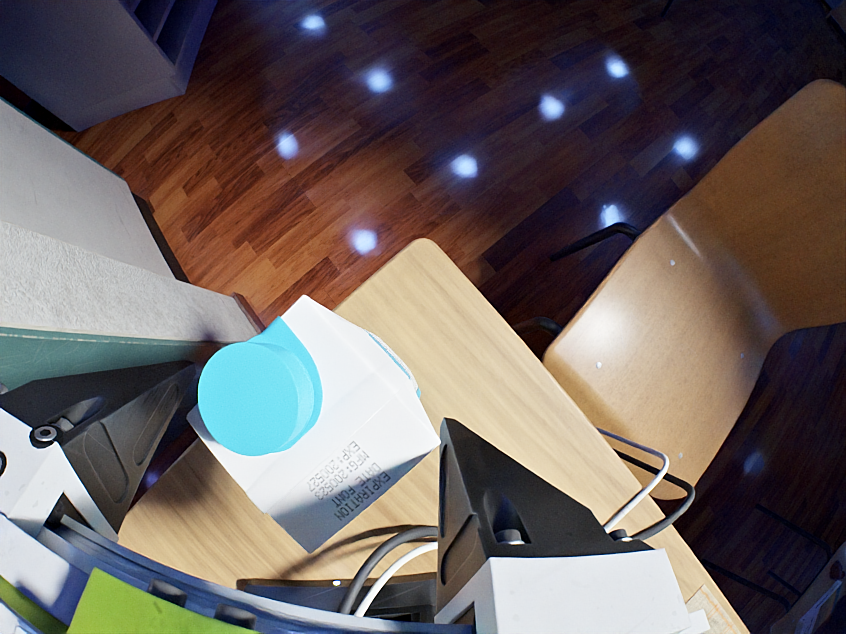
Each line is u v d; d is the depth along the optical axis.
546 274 1.012
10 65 0.468
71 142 0.970
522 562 0.058
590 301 0.549
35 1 0.334
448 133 1.032
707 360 0.553
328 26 1.050
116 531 0.065
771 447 1.013
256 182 0.993
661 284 0.558
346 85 1.031
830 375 1.057
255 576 0.221
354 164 1.010
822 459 1.025
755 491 0.996
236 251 0.974
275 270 0.976
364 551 0.228
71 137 0.972
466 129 1.036
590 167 1.048
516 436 0.240
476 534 0.067
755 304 0.550
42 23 0.419
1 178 0.318
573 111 1.063
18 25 0.361
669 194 1.059
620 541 0.068
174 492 0.223
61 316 0.279
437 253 0.247
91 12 0.496
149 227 0.892
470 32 1.072
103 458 0.064
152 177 0.978
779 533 0.988
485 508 0.077
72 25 0.498
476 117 1.041
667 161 1.070
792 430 1.024
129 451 0.075
